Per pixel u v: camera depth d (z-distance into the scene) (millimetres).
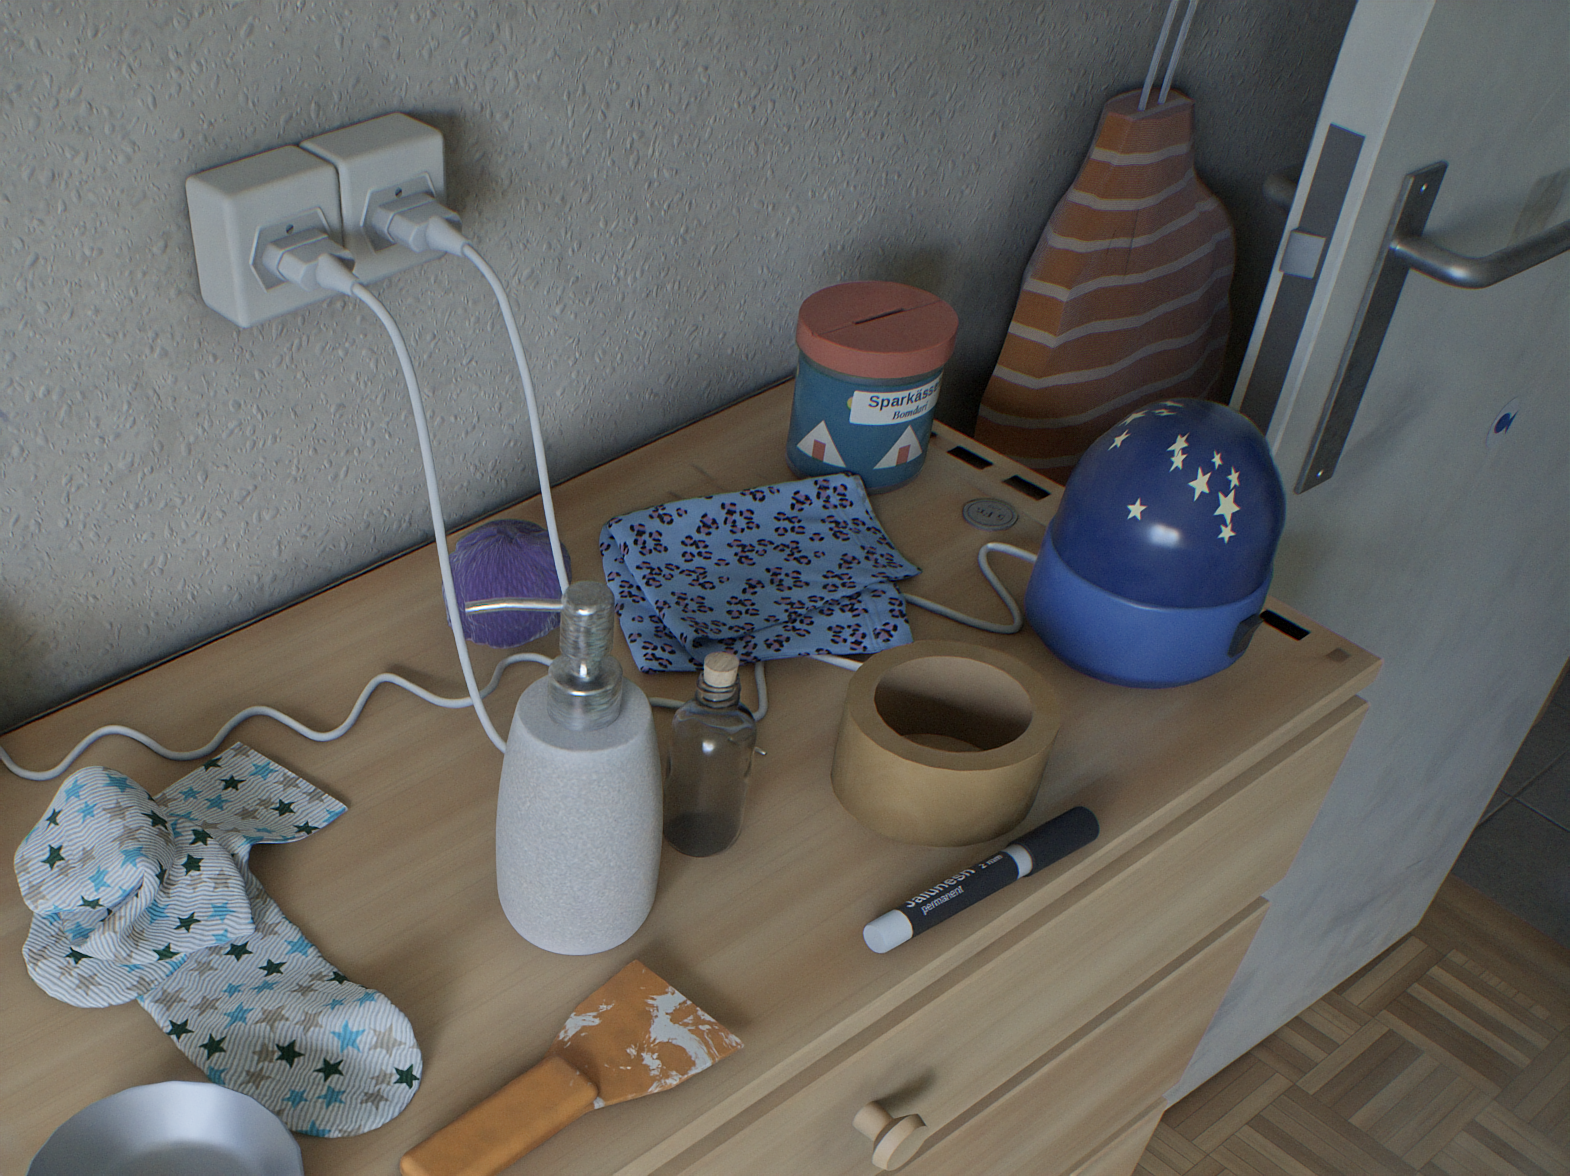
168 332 769
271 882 761
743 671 857
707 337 1003
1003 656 783
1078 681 846
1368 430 1008
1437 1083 1813
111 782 735
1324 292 872
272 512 875
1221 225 1149
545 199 859
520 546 846
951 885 728
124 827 718
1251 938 1002
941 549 925
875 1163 749
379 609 898
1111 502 783
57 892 721
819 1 885
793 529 923
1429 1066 1829
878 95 961
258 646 878
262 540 882
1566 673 2292
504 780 677
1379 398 989
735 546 915
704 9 841
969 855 764
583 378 958
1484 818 2092
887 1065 740
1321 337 896
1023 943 753
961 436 1003
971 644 790
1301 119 1264
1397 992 1901
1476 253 945
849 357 895
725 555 910
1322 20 1195
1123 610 804
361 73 745
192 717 840
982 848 767
